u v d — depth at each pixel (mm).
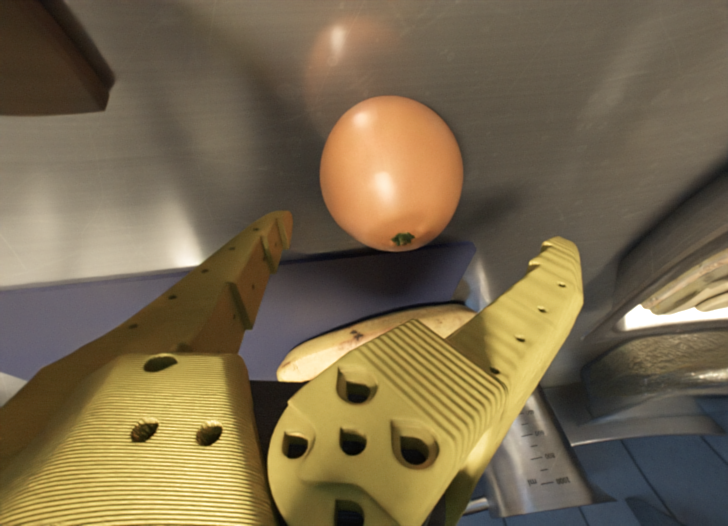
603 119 163
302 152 149
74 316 207
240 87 124
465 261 232
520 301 79
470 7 117
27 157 132
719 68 156
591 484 397
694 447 576
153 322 78
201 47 112
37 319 204
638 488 542
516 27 124
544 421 417
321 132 143
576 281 84
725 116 177
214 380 52
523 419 416
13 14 96
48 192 144
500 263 248
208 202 162
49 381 63
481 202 194
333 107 136
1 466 54
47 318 204
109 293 196
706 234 202
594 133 168
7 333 209
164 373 53
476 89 140
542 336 72
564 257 90
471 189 184
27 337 216
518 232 222
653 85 154
